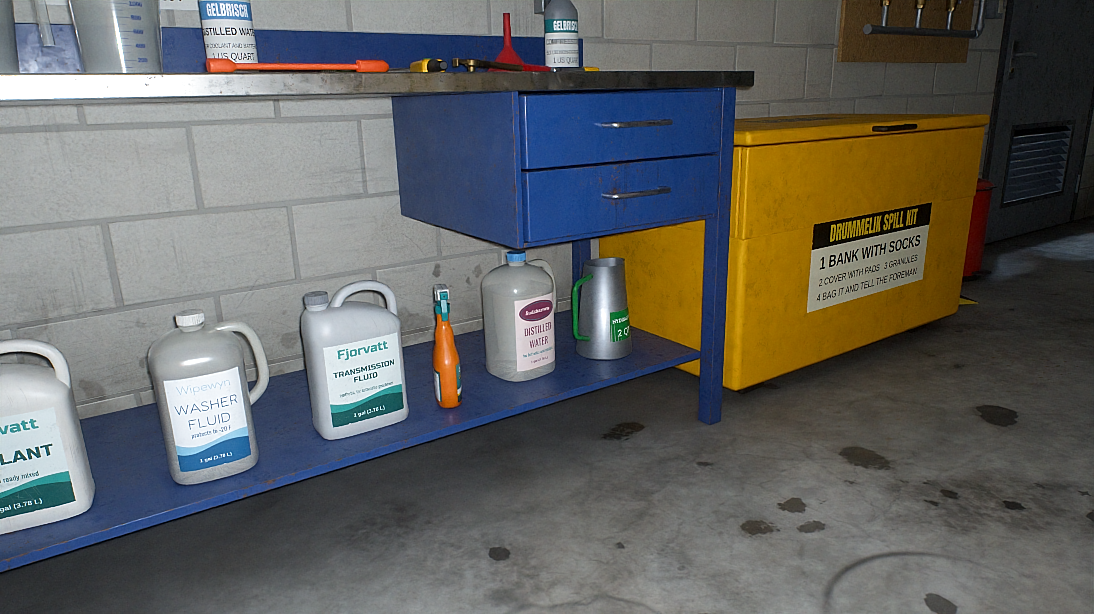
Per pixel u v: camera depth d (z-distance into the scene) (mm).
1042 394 2045
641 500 1565
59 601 1292
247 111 1709
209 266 1736
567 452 1784
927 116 2355
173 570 1370
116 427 1525
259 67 1137
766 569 1328
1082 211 4648
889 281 2300
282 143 1770
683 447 1794
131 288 1651
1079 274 3316
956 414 1935
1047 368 2231
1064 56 4010
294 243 1841
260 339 1844
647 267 2186
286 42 1687
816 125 1954
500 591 1288
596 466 1713
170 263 1686
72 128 1525
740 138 1793
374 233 1956
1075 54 4081
